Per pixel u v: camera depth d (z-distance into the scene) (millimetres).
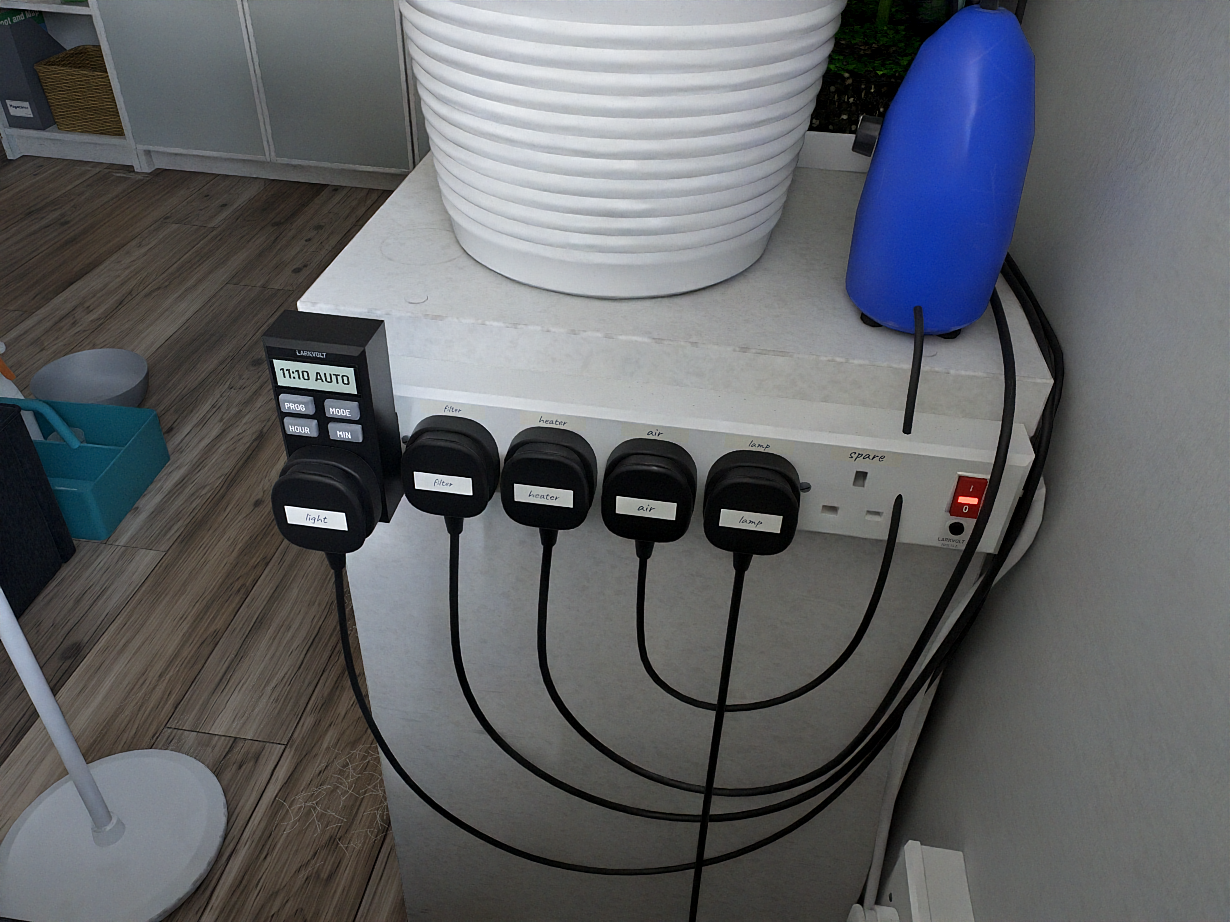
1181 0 409
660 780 622
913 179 439
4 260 2198
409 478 482
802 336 485
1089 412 452
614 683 639
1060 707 446
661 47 412
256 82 2441
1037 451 468
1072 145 518
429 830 782
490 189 480
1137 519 391
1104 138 474
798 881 746
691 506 468
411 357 505
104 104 2574
